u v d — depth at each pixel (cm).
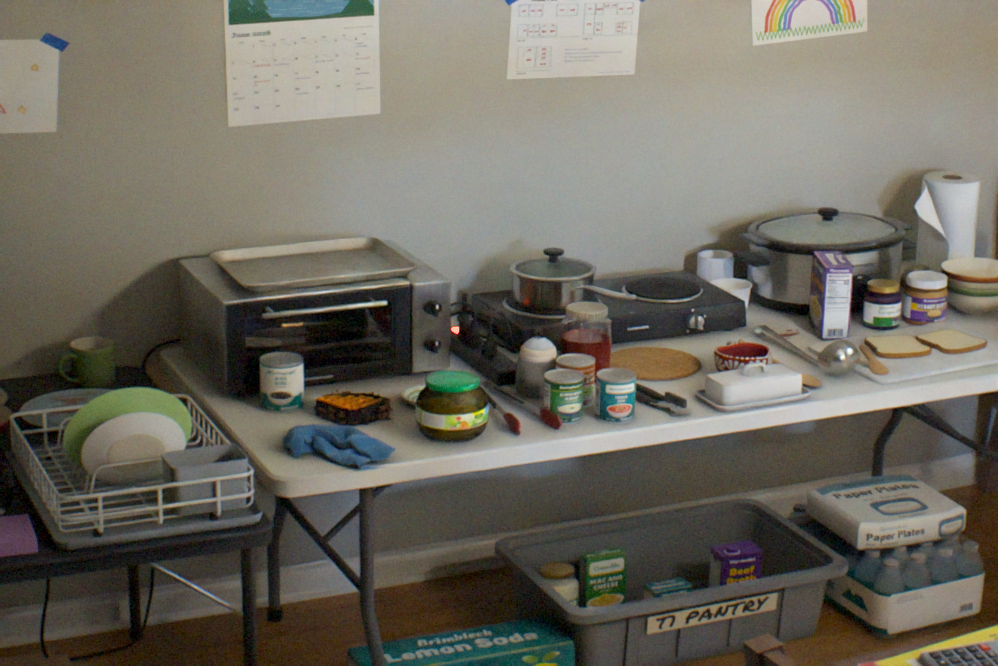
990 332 415.9
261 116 396.6
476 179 419.4
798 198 453.7
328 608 419.5
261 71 394.5
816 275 413.6
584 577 412.7
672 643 394.8
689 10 431.0
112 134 385.2
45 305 387.4
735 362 380.4
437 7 406.9
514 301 407.8
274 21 393.2
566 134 425.7
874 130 458.0
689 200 442.0
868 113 456.2
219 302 365.4
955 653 264.9
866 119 456.4
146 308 396.1
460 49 411.1
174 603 411.9
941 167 468.3
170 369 387.9
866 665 267.7
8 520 312.9
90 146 383.9
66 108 380.3
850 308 408.4
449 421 347.5
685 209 442.1
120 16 380.6
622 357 394.6
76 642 400.7
